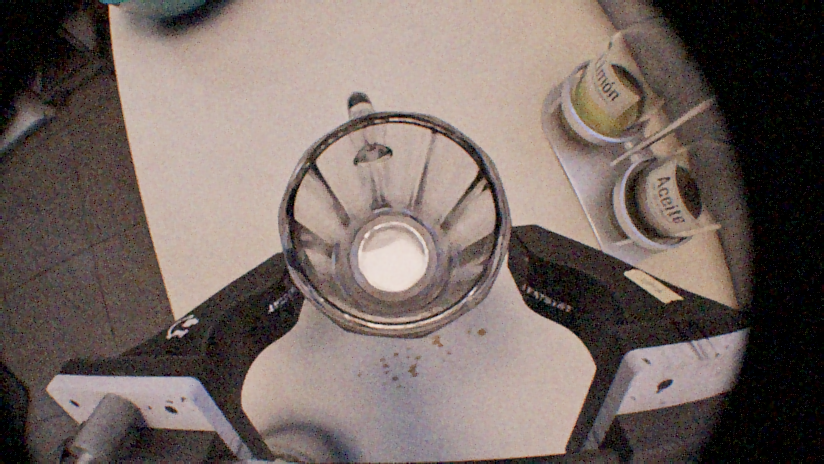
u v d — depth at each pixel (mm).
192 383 64
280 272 117
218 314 100
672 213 180
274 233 270
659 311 70
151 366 70
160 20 298
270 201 272
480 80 265
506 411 243
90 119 1324
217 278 271
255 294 108
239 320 106
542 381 243
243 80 283
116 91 1323
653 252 239
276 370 261
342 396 255
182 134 284
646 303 73
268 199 272
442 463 61
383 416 251
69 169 1314
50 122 1350
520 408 243
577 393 239
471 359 249
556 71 260
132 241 1255
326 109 274
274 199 272
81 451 56
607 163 248
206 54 289
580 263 92
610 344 58
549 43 262
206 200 277
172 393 62
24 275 1297
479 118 262
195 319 99
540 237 108
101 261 1262
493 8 269
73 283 1267
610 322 80
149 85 292
